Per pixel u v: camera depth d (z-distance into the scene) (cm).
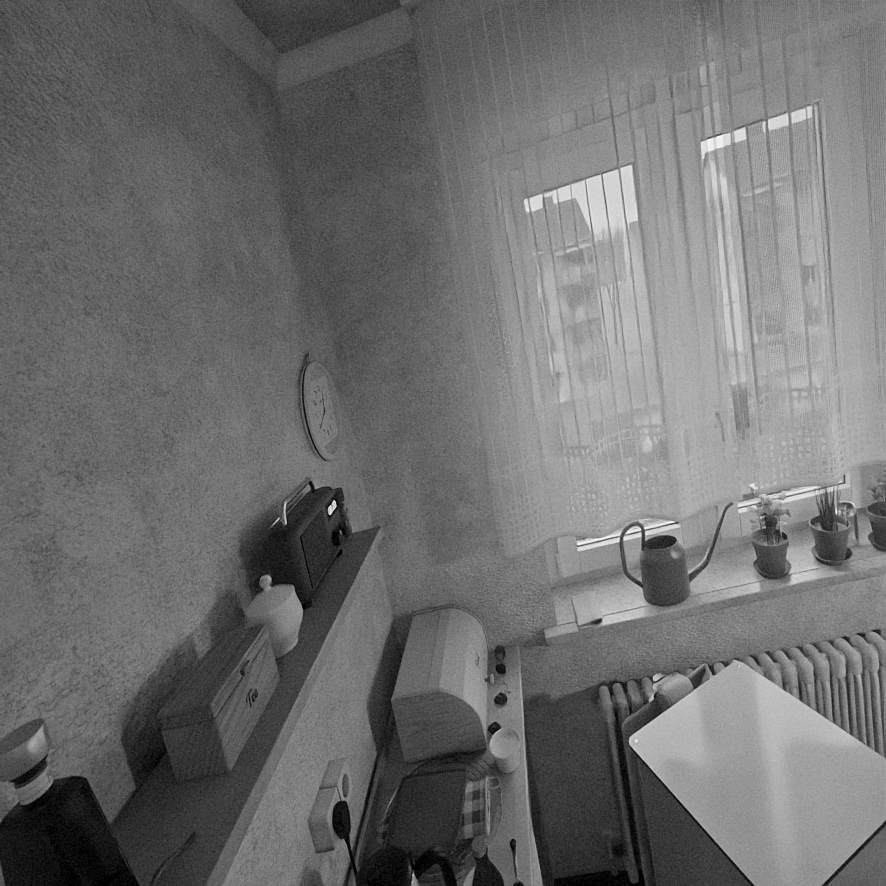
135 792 63.6
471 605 174.8
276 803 92.5
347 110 151.5
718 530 166.4
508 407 147.8
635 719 142.6
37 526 56.7
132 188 81.4
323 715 115.8
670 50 142.1
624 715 160.7
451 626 162.1
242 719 66.1
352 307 161.1
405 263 157.5
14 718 51.1
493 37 145.1
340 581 101.8
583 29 132.6
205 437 89.5
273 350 121.1
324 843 102.3
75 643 58.9
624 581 185.6
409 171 153.0
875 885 102.3
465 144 136.3
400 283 158.7
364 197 155.3
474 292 157.3
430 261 156.8
